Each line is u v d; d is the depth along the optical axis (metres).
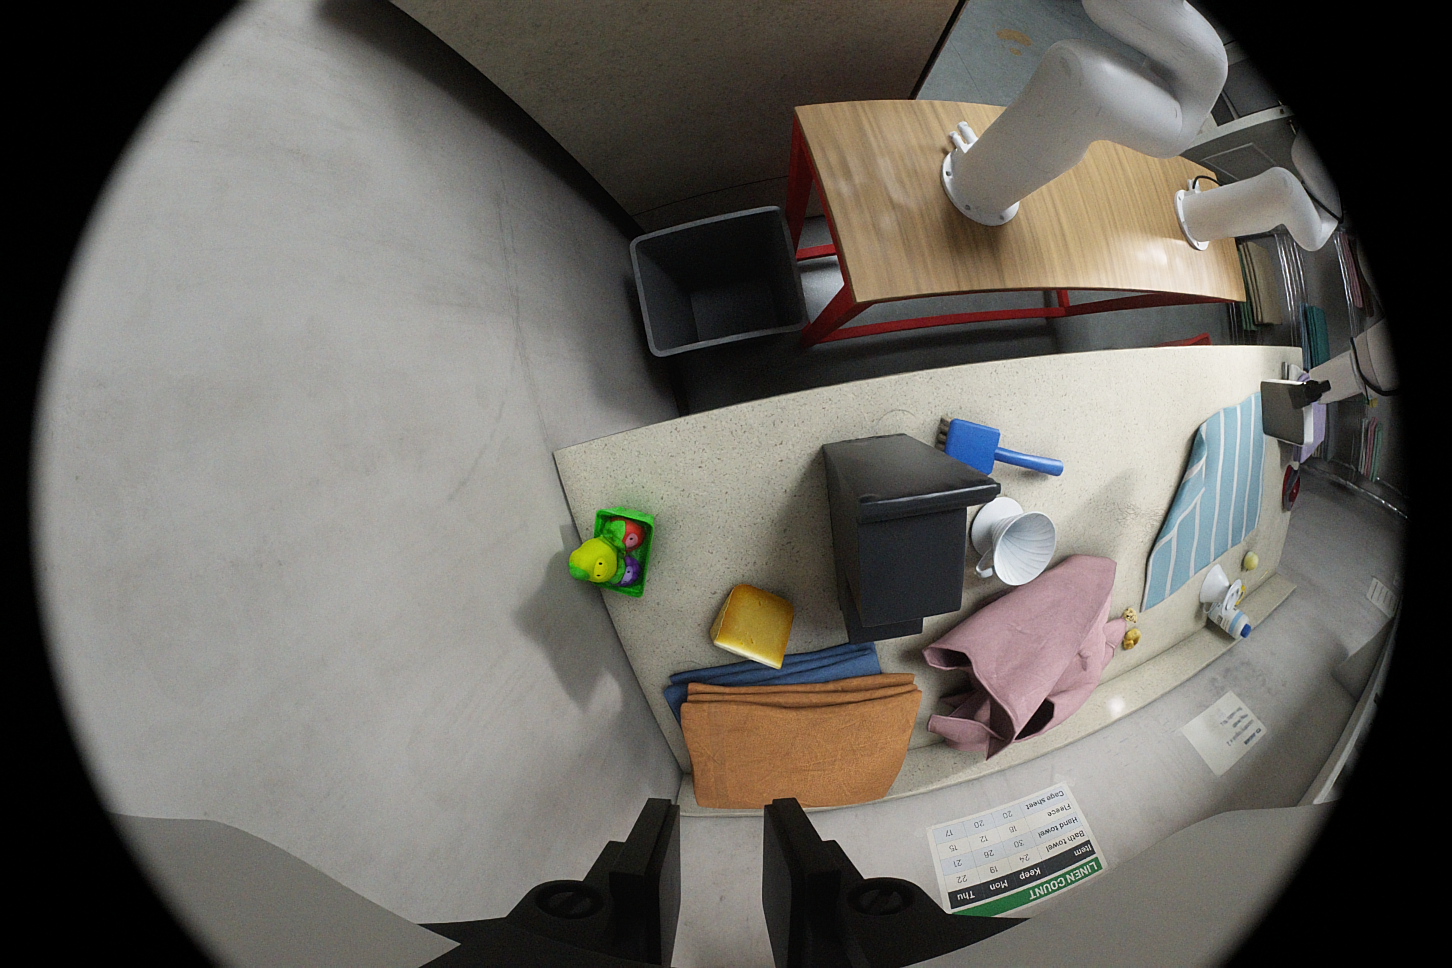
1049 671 0.374
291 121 0.088
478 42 0.198
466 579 0.323
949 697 0.543
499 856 0.233
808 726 0.444
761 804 0.509
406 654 0.234
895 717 0.439
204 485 0.096
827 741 0.452
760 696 0.474
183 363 0.074
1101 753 0.402
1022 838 0.350
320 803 0.114
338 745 0.148
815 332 0.846
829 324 0.657
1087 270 0.360
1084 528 0.443
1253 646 0.300
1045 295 1.046
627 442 0.494
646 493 0.512
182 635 0.067
